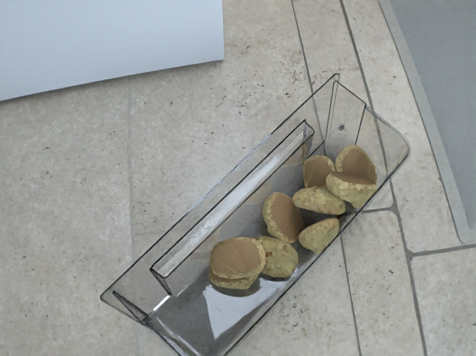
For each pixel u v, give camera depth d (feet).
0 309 2.613
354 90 3.133
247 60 3.237
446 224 2.762
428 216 2.785
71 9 2.528
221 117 3.068
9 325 2.577
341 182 2.473
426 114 3.044
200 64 3.231
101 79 3.134
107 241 2.767
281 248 2.560
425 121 3.023
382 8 3.401
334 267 2.682
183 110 3.094
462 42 3.269
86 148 3.003
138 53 2.974
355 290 2.629
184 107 3.102
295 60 3.231
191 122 3.058
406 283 2.633
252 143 2.993
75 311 2.610
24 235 2.787
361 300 2.606
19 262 2.722
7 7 2.404
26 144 3.026
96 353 2.519
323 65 3.214
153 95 3.143
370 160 2.701
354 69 3.199
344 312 2.582
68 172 2.942
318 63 3.221
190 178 2.910
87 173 2.936
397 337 2.518
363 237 2.747
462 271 2.648
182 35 2.901
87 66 2.988
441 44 3.259
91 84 3.191
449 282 2.626
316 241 2.478
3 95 3.063
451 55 3.221
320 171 2.710
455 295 2.595
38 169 2.954
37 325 2.578
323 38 3.305
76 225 2.807
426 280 2.636
